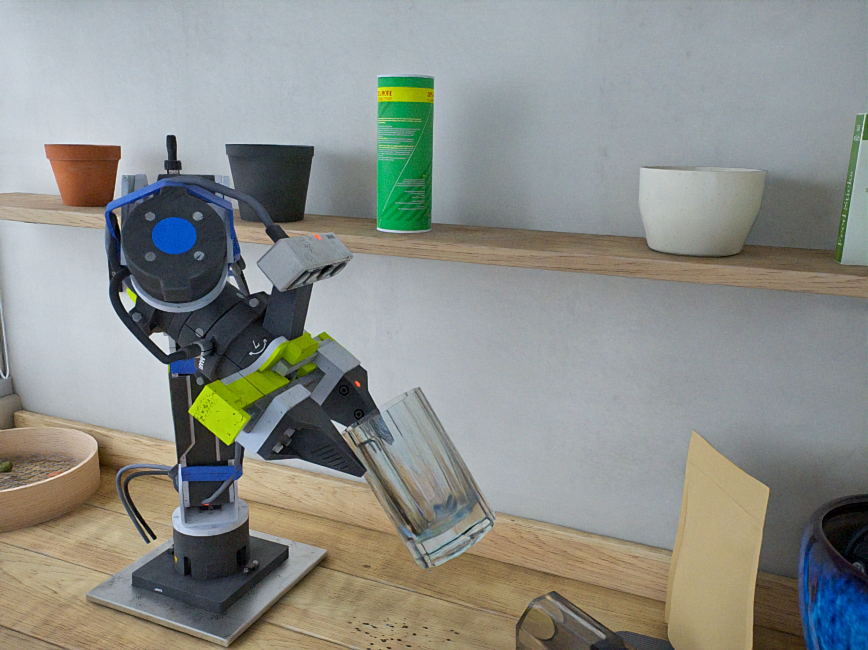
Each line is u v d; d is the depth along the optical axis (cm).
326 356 57.5
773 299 88.4
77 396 137.0
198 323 52.8
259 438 48.5
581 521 103.6
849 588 64.7
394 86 87.6
